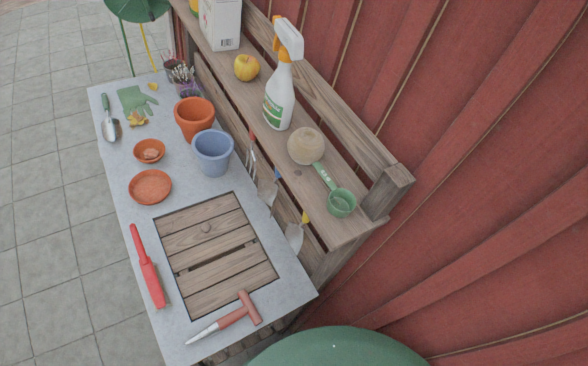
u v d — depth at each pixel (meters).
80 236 1.772
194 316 0.868
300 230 0.864
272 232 1.063
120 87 1.350
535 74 0.332
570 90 0.313
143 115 1.270
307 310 1.316
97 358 1.421
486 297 0.512
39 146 2.081
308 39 0.721
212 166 1.078
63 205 1.862
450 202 0.523
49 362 1.349
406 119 0.549
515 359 0.463
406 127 0.555
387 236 0.674
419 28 0.439
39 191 1.881
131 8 1.361
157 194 1.061
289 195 1.074
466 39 0.404
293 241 0.941
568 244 0.365
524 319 0.454
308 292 0.962
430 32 0.443
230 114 1.219
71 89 2.479
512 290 0.462
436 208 0.555
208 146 1.148
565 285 0.381
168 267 0.927
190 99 1.169
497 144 0.417
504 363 0.486
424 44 0.460
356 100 0.648
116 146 1.155
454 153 0.461
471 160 0.462
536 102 0.352
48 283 1.573
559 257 0.380
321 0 0.634
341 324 1.103
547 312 0.414
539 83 0.341
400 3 0.474
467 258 0.500
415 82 0.505
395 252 0.700
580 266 0.356
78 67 2.653
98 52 2.826
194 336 0.807
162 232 1.000
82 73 2.614
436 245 0.583
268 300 0.925
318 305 1.180
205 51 0.831
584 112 0.306
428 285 0.605
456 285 0.539
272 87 0.632
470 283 0.536
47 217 1.793
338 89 0.687
